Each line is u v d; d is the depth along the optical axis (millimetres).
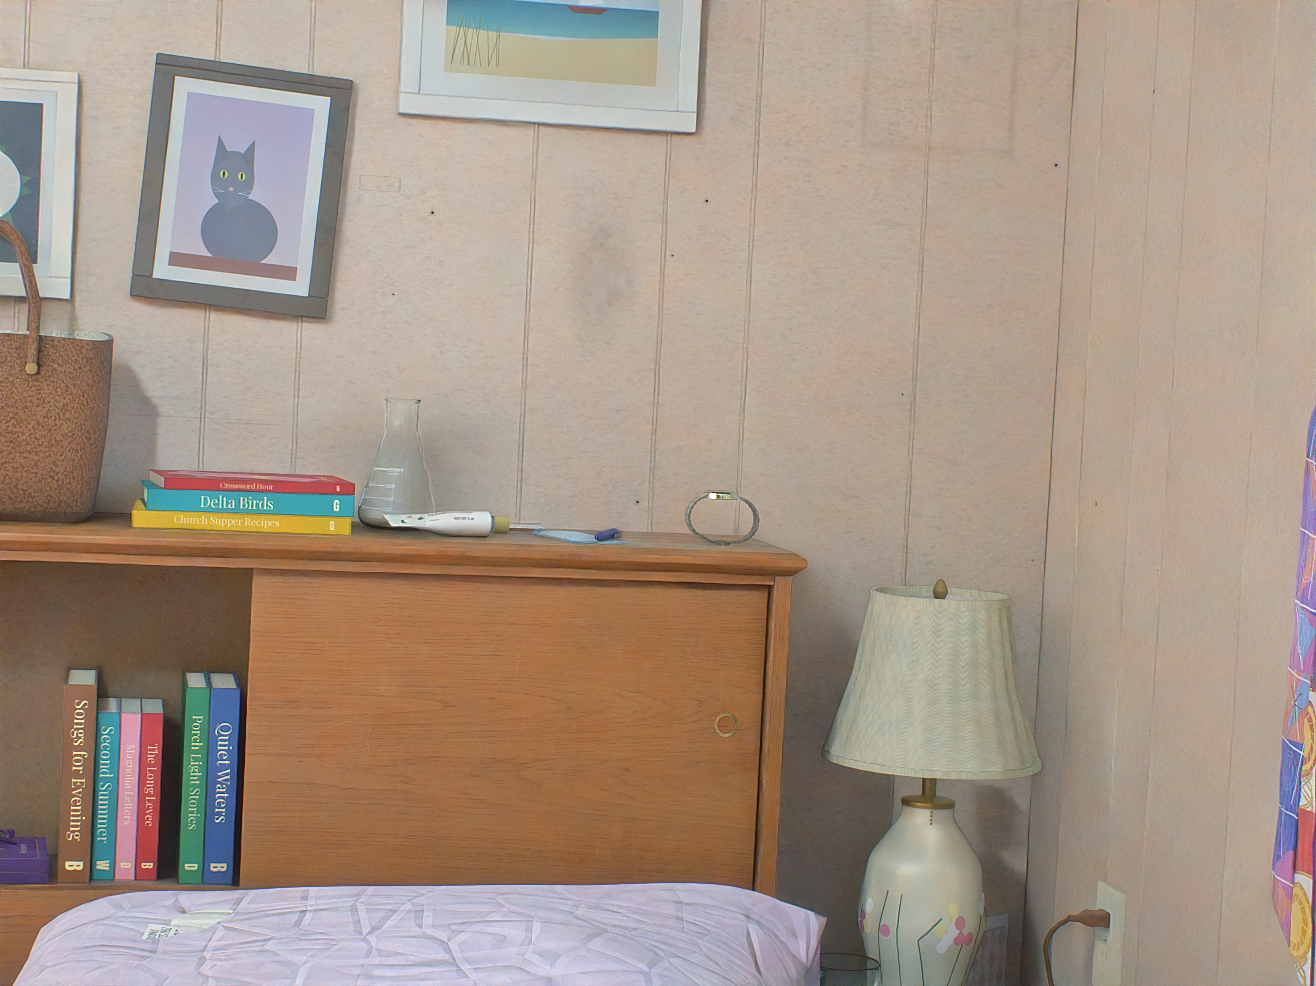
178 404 2865
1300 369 2429
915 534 3039
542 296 2936
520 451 2943
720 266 2974
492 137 2914
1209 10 2666
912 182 3011
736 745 2790
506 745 2742
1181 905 2648
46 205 2805
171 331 2859
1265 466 2494
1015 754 2834
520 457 2944
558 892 2540
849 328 3008
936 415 3035
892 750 2812
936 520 3043
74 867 2709
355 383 2902
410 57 2869
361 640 2705
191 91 2829
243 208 2846
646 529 2977
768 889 2789
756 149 2974
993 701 2831
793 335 2995
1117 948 2796
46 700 2841
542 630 2741
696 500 2809
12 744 2837
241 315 2872
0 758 2835
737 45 2961
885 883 2876
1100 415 2918
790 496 3007
